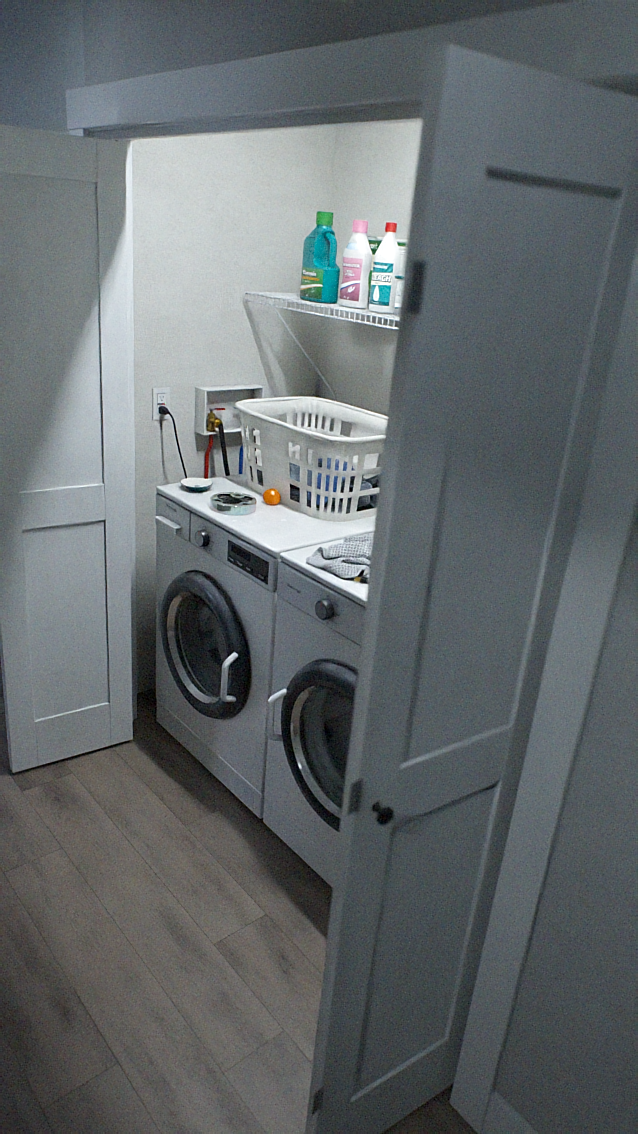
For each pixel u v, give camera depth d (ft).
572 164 3.337
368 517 8.432
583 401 3.945
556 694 4.464
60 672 8.857
